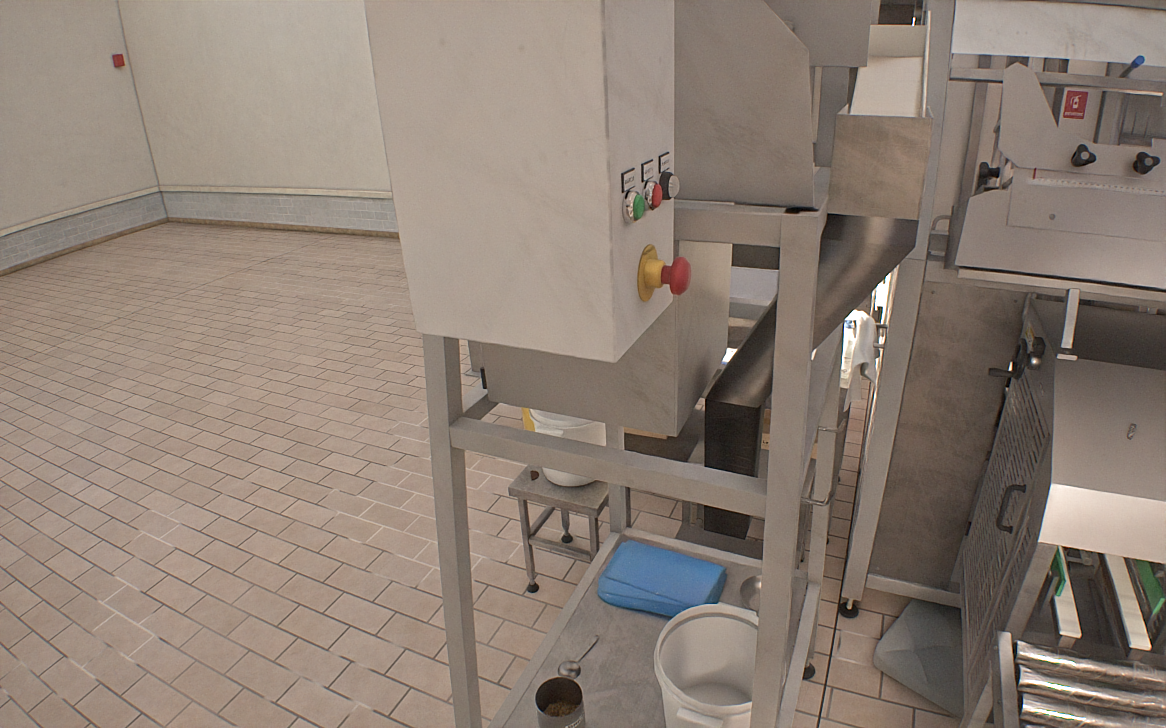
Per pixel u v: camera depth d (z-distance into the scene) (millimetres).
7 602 2339
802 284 751
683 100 767
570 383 1031
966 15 1587
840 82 946
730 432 1068
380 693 2049
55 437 3539
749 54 717
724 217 761
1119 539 1166
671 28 632
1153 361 1279
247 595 2442
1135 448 1190
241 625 2303
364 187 7174
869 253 837
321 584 2501
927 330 1772
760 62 716
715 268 1071
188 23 7204
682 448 2872
